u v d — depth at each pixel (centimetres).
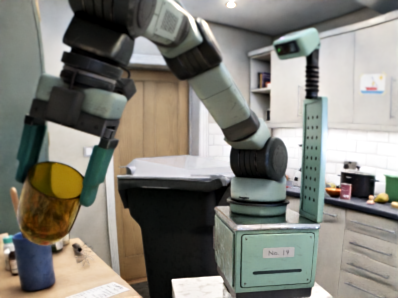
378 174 270.9
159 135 316.6
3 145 144.6
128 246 338.5
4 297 82.3
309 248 86.4
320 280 272.9
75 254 115.7
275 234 83.2
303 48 65.1
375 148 266.0
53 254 116.3
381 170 267.5
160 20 37.4
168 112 312.7
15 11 129.3
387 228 213.7
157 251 233.0
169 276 235.5
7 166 149.2
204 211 203.1
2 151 145.3
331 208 248.1
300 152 335.2
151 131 309.9
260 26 289.6
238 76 315.9
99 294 84.4
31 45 135.9
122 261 338.9
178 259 226.0
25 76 139.0
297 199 273.5
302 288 90.9
